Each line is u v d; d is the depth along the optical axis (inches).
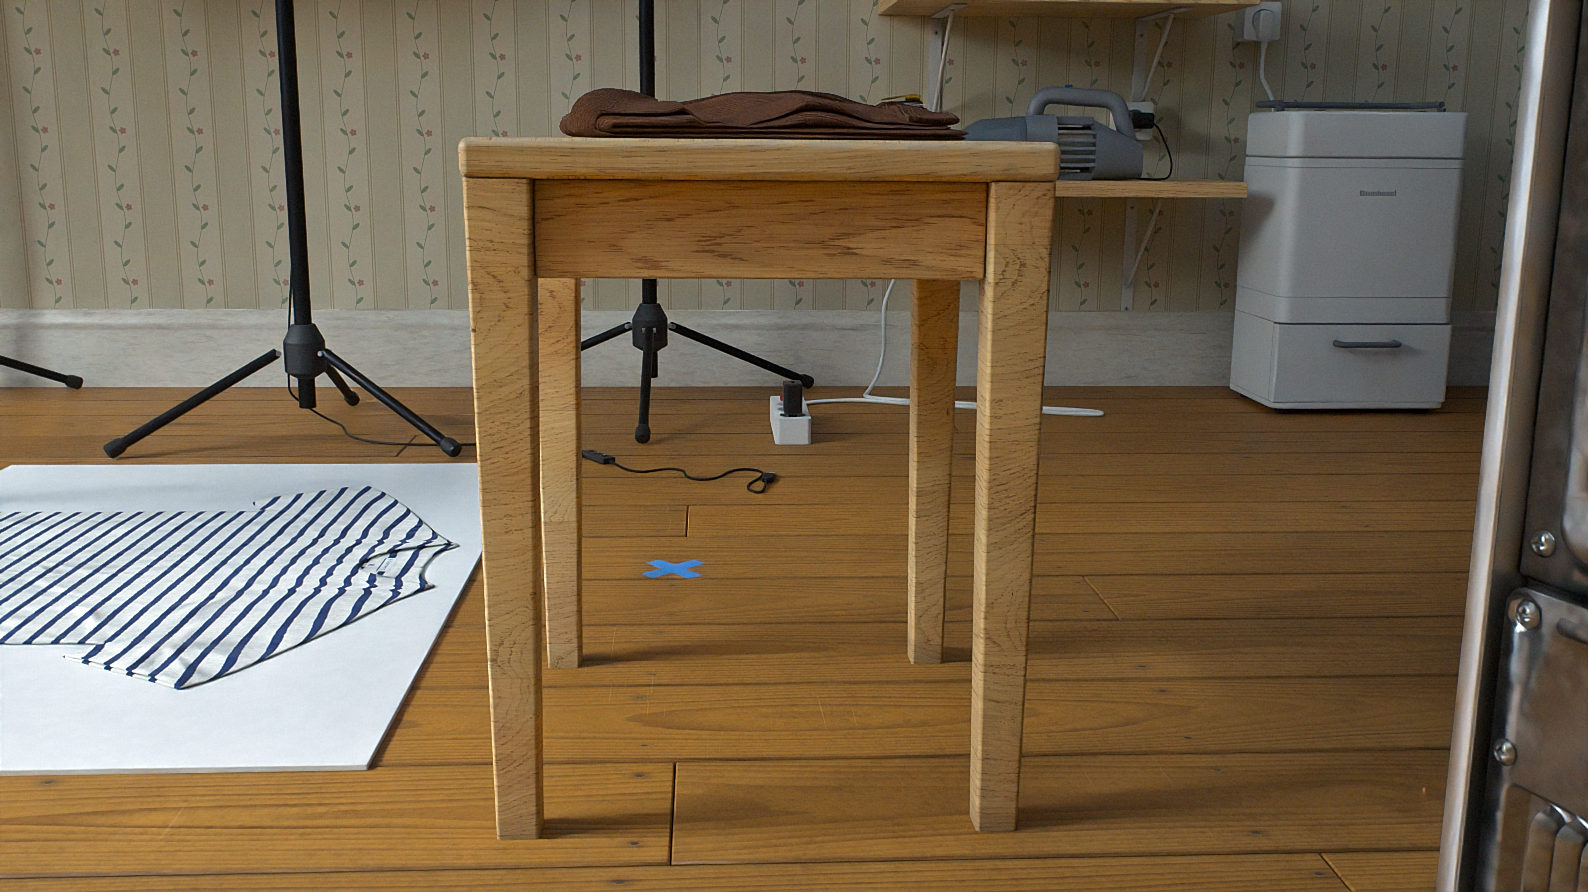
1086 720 45.84
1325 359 96.25
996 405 35.98
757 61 102.61
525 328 34.92
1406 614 56.40
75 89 100.41
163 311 103.49
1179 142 105.41
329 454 82.84
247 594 56.40
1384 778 41.85
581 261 35.10
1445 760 43.10
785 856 37.01
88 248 102.58
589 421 93.05
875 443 87.10
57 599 55.60
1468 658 25.63
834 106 36.17
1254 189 99.65
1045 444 87.24
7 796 39.97
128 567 59.76
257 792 40.34
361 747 42.88
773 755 43.05
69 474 76.62
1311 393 96.67
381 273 104.07
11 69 99.91
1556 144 24.24
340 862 36.51
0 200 101.60
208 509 69.76
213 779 41.13
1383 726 45.57
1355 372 96.55
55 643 51.20
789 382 86.89
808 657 51.18
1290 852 37.57
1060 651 52.00
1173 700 47.54
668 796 40.32
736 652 51.61
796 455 83.63
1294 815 39.50
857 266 35.50
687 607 56.50
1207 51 104.23
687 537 66.35
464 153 33.92
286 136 82.81
